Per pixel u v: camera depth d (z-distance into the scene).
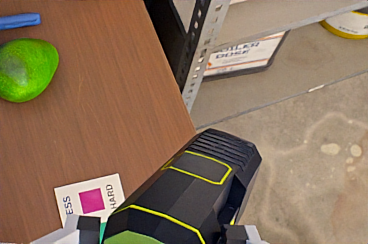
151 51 0.718
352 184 1.649
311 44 1.652
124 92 0.698
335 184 1.643
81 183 0.659
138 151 0.679
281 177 1.632
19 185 0.652
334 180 1.646
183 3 1.081
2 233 0.634
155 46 0.720
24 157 0.662
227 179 0.317
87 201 0.653
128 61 0.710
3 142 0.664
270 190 1.617
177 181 0.295
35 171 0.659
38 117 0.678
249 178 0.349
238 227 0.267
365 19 1.543
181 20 1.071
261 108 1.686
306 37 1.657
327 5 1.115
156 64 0.713
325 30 1.671
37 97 0.684
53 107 0.683
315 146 1.670
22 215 0.642
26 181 0.654
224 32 1.072
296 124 1.683
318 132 1.684
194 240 0.249
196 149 0.347
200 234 0.254
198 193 0.288
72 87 0.693
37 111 0.679
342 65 1.644
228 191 0.334
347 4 1.121
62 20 0.717
